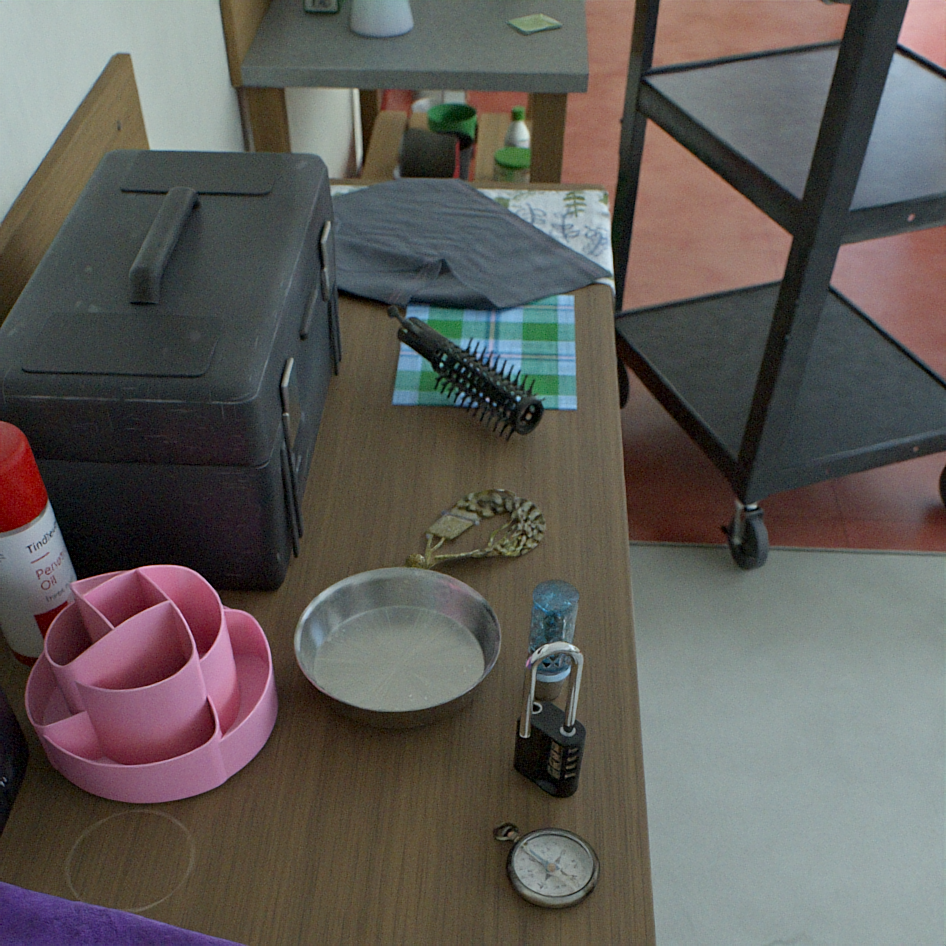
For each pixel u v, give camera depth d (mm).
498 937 667
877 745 1892
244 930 670
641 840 712
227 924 673
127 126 1231
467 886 690
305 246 866
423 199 1281
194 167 924
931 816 1796
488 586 865
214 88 1646
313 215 897
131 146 1247
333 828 718
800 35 4030
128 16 1272
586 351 1080
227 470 761
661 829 1781
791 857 1746
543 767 725
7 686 799
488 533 906
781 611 2103
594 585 866
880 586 2147
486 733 769
